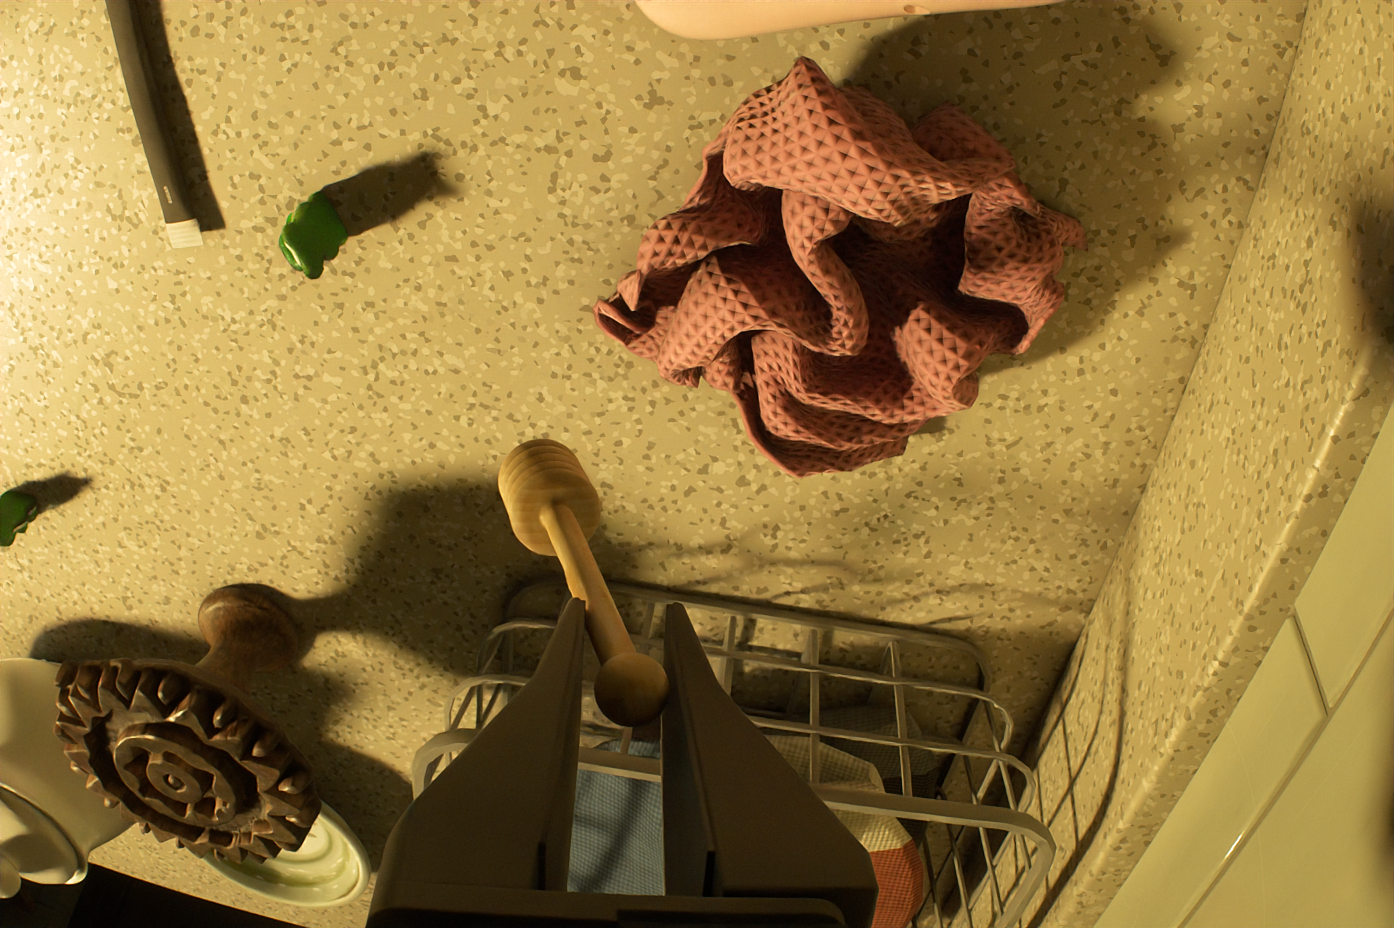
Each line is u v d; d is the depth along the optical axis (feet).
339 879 1.738
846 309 1.024
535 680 0.630
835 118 0.883
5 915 5.285
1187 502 1.096
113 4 0.994
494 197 1.112
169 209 1.127
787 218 0.983
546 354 1.209
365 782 1.658
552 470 0.878
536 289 1.166
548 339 1.198
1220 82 0.962
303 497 1.355
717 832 0.524
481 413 1.260
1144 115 0.993
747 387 1.171
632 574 1.368
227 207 1.143
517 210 1.118
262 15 1.019
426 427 1.278
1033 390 1.173
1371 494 0.818
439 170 1.101
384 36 1.026
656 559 1.352
